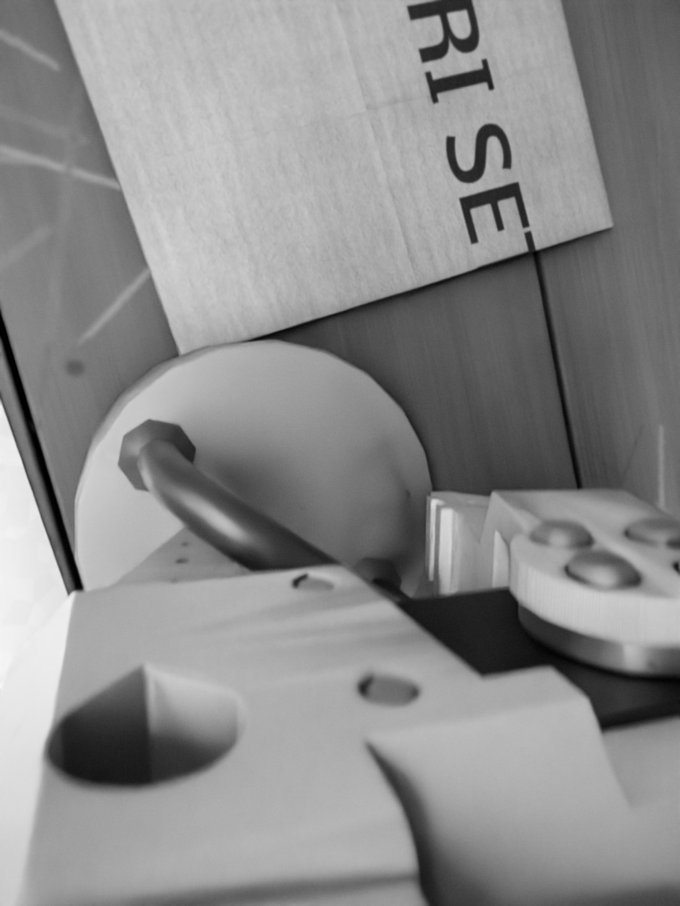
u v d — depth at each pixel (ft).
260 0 0.540
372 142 0.574
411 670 0.168
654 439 0.701
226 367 0.448
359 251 0.578
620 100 0.661
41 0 0.510
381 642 0.182
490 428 0.645
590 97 0.651
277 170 0.553
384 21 0.570
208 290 0.544
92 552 0.437
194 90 0.530
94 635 0.186
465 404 0.636
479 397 0.639
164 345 0.553
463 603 0.240
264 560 0.324
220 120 0.537
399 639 0.184
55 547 0.539
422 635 0.186
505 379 0.646
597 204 0.642
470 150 0.601
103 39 0.509
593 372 0.674
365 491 0.490
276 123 0.550
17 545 0.530
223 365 0.447
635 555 0.214
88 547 0.436
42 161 0.518
